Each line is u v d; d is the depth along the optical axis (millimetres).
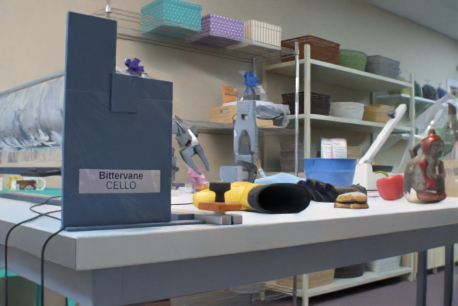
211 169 3816
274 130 3804
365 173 2329
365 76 4332
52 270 747
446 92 5768
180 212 797
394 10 5393
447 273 2941
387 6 5271
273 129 3582
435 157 1293
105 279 656
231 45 3636
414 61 5743
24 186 2495
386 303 3932
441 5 5156
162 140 737
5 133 928
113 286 663
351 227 925
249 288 3591
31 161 2954
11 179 2670
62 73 794
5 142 968
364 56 4454
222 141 3889
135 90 704
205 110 3790
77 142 654
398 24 5544
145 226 697
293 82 4410
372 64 4597
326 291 3921
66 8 3104
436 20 5682
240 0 4035
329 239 884
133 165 706
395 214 1021
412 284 4608
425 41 5928
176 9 3198
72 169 649
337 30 4827
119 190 691
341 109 4361
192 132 1741
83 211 657
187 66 3692
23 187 2494
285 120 1658
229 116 3558
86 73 663
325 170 1953
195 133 1741
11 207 1010
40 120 792
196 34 3496
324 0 4714
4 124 914
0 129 937
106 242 614
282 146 4045
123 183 695
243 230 756
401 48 5567
